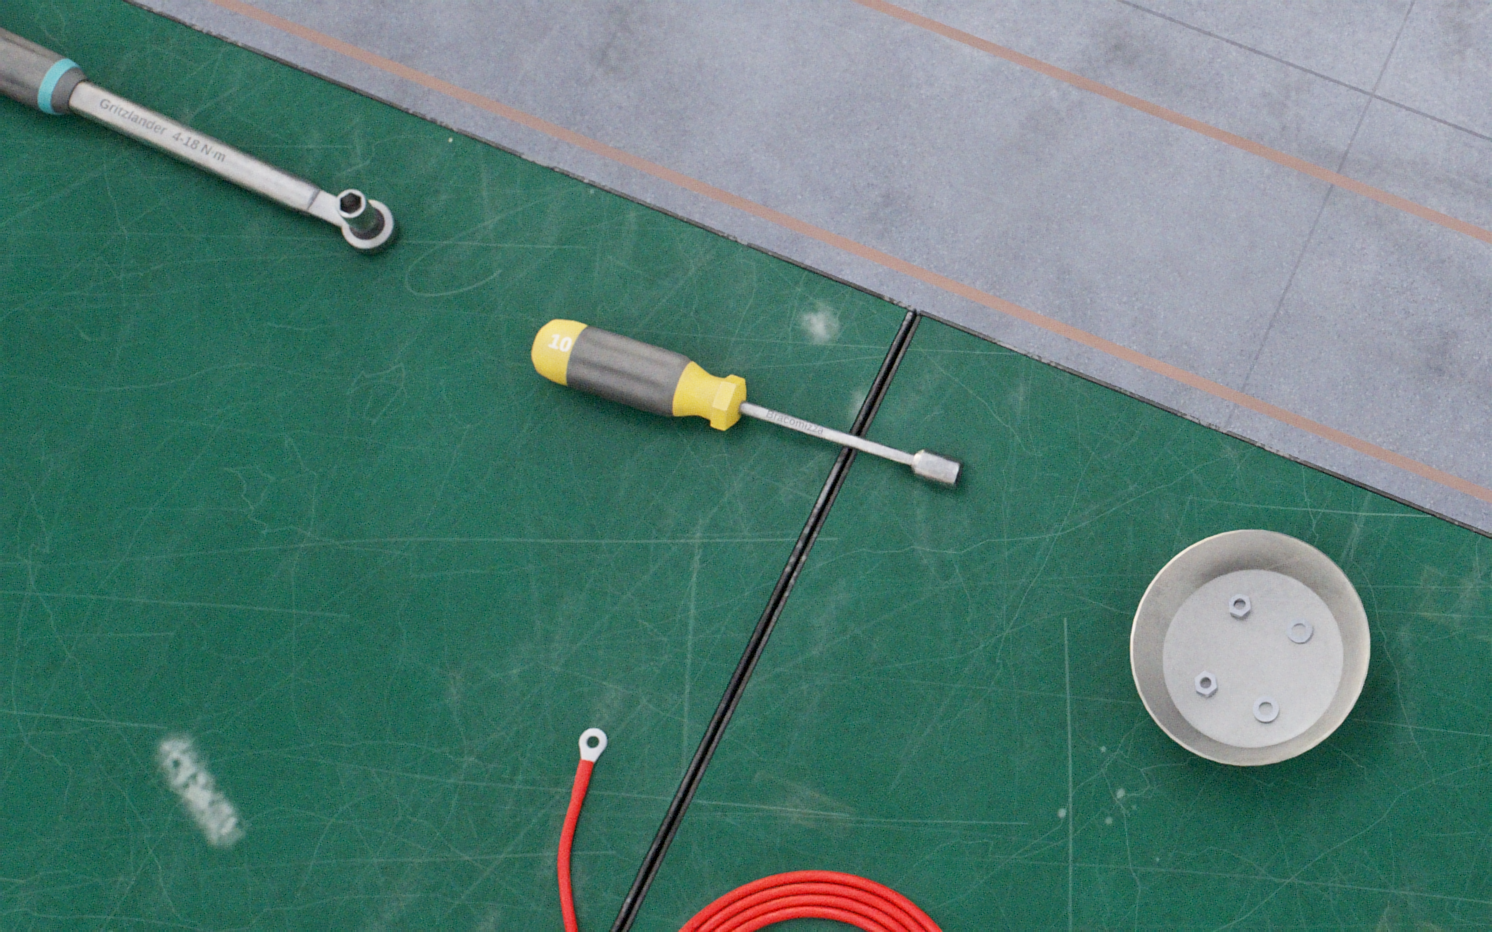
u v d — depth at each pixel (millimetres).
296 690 1491
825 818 1470
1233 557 1489
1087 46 2466
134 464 1527
